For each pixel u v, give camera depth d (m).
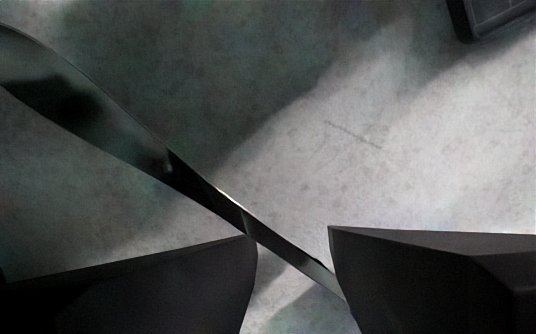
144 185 0.107
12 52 0.076
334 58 0.094
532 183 0.107
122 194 0.108
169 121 0.100
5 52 0.076
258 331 0.128
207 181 0.086
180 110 0.099
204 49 0.093
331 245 0.095
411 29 0.091
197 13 0.090
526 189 0.108
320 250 0.116
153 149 0.083
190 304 0.055
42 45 0.075
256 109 0.099
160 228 0.113
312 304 0.124
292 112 0.099
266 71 0.095
